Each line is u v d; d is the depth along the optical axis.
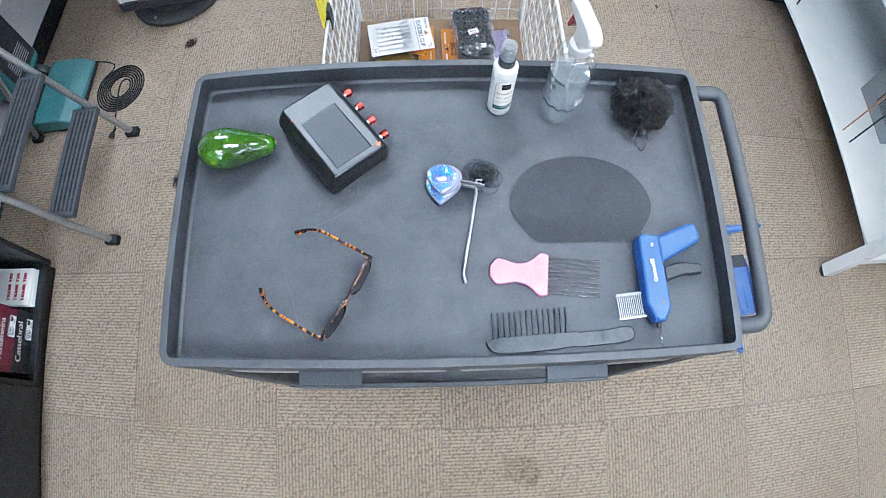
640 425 1.553
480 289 0.793
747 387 1.588
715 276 0.806
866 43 1.733
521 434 1.539
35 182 1.716
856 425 1.553
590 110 0.881
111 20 1.926
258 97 0.872
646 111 0.830
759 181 1.789
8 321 1.339
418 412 1.550
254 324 0.769
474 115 0.870
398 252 0.805
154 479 1.460
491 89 0.813
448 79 0.887
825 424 1.555
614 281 0.802
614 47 1.920
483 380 1.439
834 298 1.677
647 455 1.528
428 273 0.797
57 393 1.514
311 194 0.826
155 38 1.895
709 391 1.583
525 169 0.847
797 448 1.533
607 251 0.814
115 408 1.512
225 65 1.857
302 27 1.908
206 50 1.877
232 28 1.906
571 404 1.567
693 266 0.789
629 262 0.810
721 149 1.817
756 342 1.629
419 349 0.767
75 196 1.456
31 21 1.746
